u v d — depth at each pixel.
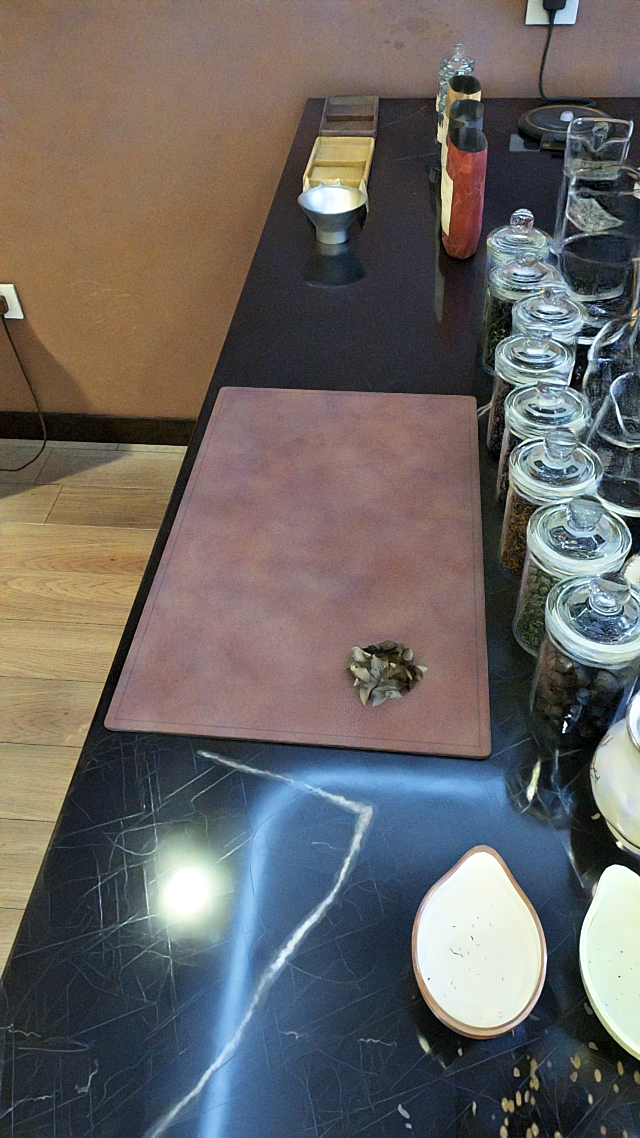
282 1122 0.435
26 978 0.488
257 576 0.710
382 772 0.577
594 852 0.533
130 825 0.554
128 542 1.992
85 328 2.051
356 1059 0.454
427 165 1.380
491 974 0.477
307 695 0.621
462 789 0.567
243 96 1.660
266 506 0.775
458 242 1.116
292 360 0.962
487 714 0.605
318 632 0.664
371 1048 0.458
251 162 1.744
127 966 0.491
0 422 2.261
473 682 0.625
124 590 1.879
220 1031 0.465
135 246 1.893
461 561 0.717
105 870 0.532
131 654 0.653
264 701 0.618
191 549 0.736
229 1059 0.456
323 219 1.140
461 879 0.497
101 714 0.617
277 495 0.786
